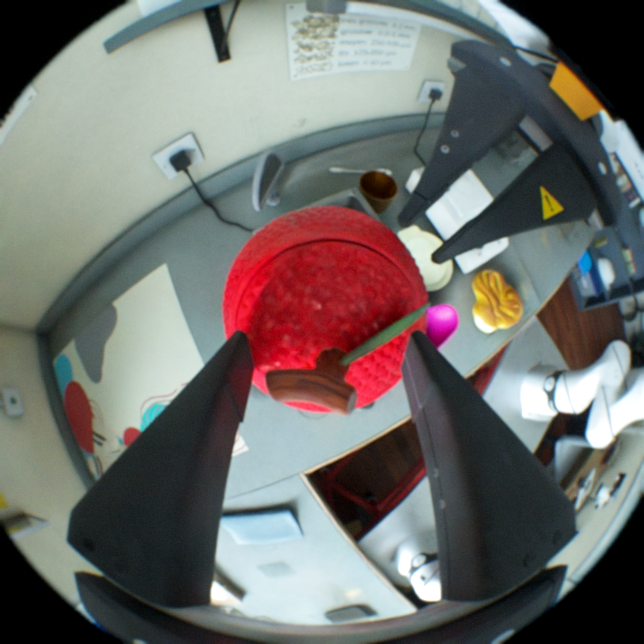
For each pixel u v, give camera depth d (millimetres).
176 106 259
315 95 373
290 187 531
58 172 191
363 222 103
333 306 87
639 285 504
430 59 287
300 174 536
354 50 259
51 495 226
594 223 54
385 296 91
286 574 407
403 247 105
